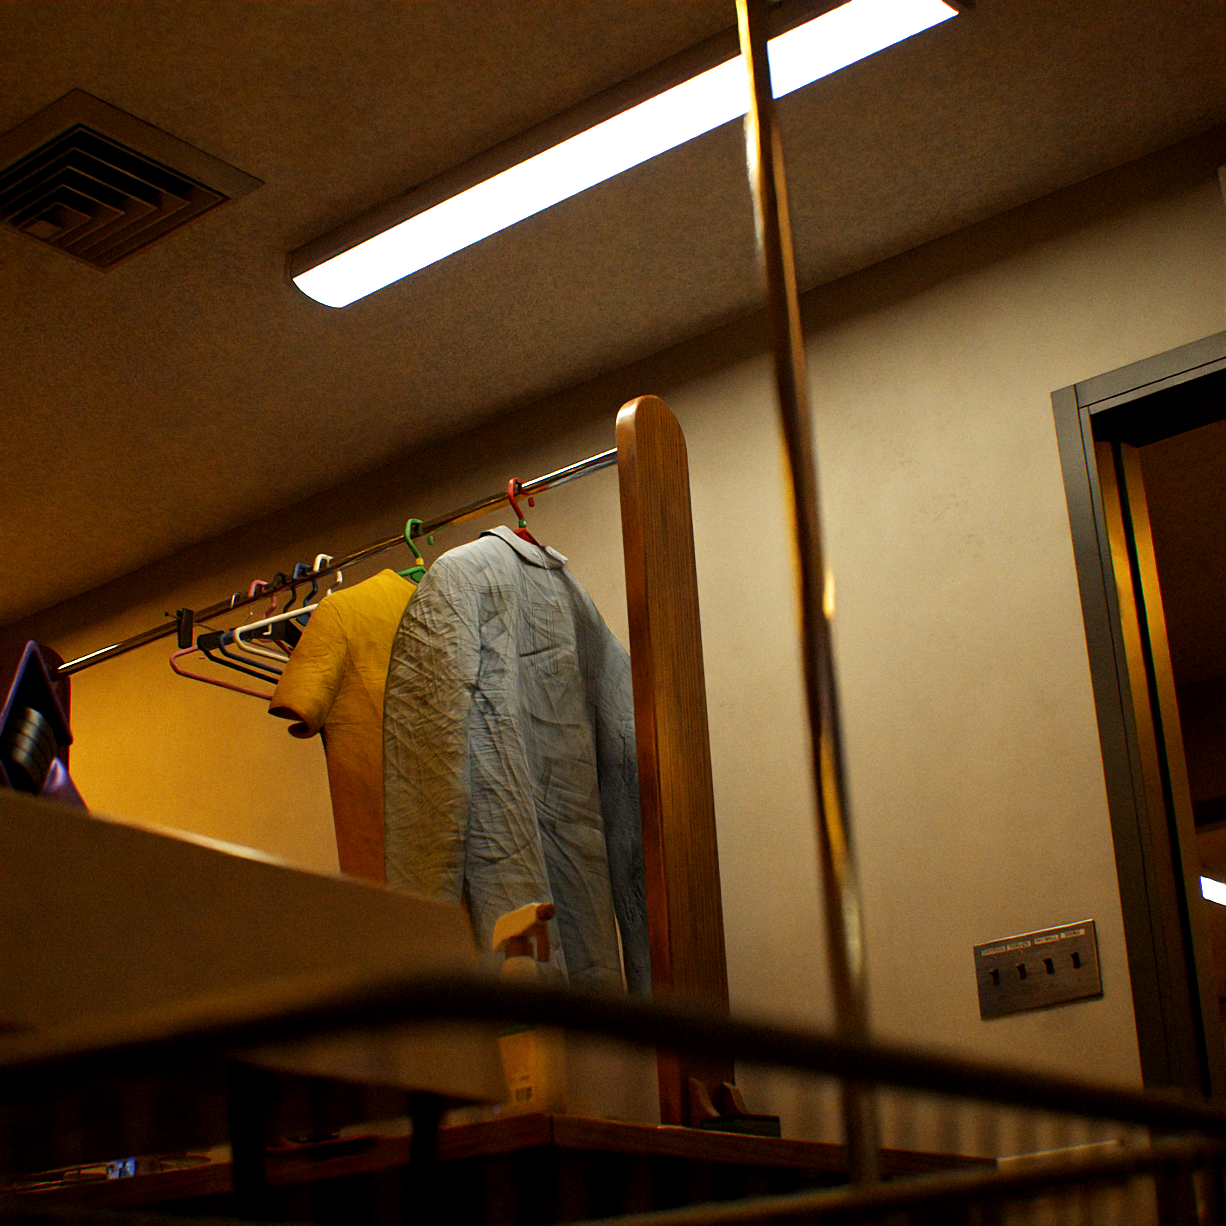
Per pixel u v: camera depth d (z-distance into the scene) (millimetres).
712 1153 2733
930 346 3764
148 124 3333
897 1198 1212
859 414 3823
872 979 3525
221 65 3208
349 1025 600
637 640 3229
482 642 3326
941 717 3569
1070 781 3393
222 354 4050
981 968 3401
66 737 2809
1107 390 3510
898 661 3647
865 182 3626
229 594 4751
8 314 3853
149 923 1304
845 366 3867
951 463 3678
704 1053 671
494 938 2706
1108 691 3377
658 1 3133
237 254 3720
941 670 3591
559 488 4221
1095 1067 3244
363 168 3498
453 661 3218
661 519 3327
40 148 3370
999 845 3443
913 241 3816
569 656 3444
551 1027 614
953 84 3369
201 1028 627
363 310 3931
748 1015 693
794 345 1441
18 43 3114
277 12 3097
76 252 3617
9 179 3445
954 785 3522
